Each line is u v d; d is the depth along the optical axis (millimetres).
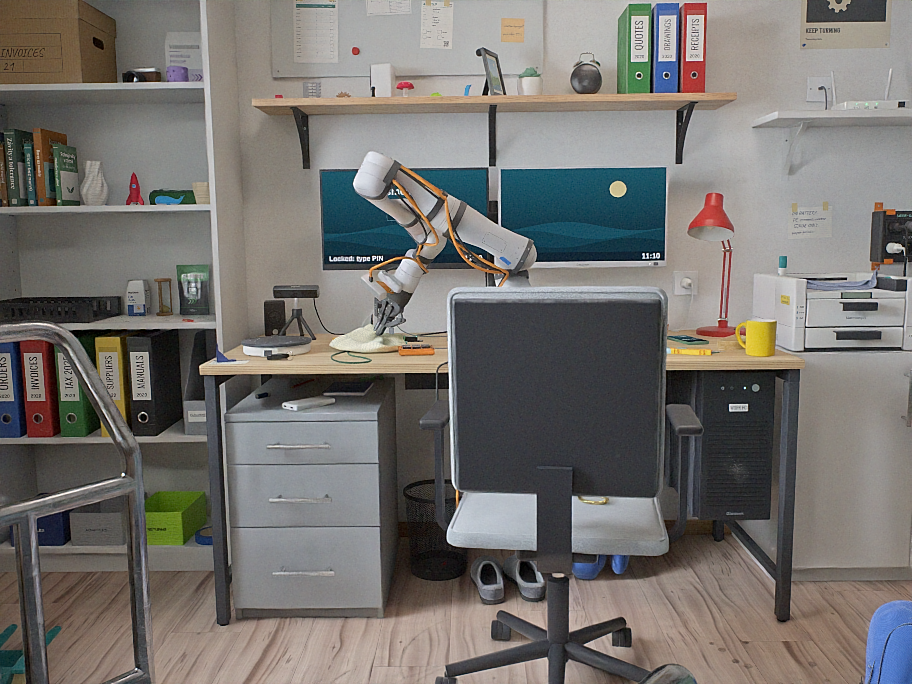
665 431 2727
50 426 2643
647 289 1589
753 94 2785
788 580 2290
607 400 1615
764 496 2326
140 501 1371
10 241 2802
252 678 2052
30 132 2670
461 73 2771
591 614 2371
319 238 2859
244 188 2839
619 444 1631
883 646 1511
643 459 1630
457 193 2685
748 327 2260
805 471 2486
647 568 2687
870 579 2576
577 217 2692
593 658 1931
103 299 2846
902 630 1491
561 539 1662
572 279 2871
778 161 2813
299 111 2698
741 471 2318
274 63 2772
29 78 2510
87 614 2408
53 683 2040
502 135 2809
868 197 2826
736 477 2320
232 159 2720
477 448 1676
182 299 2835
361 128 2810
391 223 2699
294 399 2452
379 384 2676
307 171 2830
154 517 2687
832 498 2497
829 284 2663
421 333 2846
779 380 2499
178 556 2704
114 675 2073
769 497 2327
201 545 2693
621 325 1580
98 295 2869
